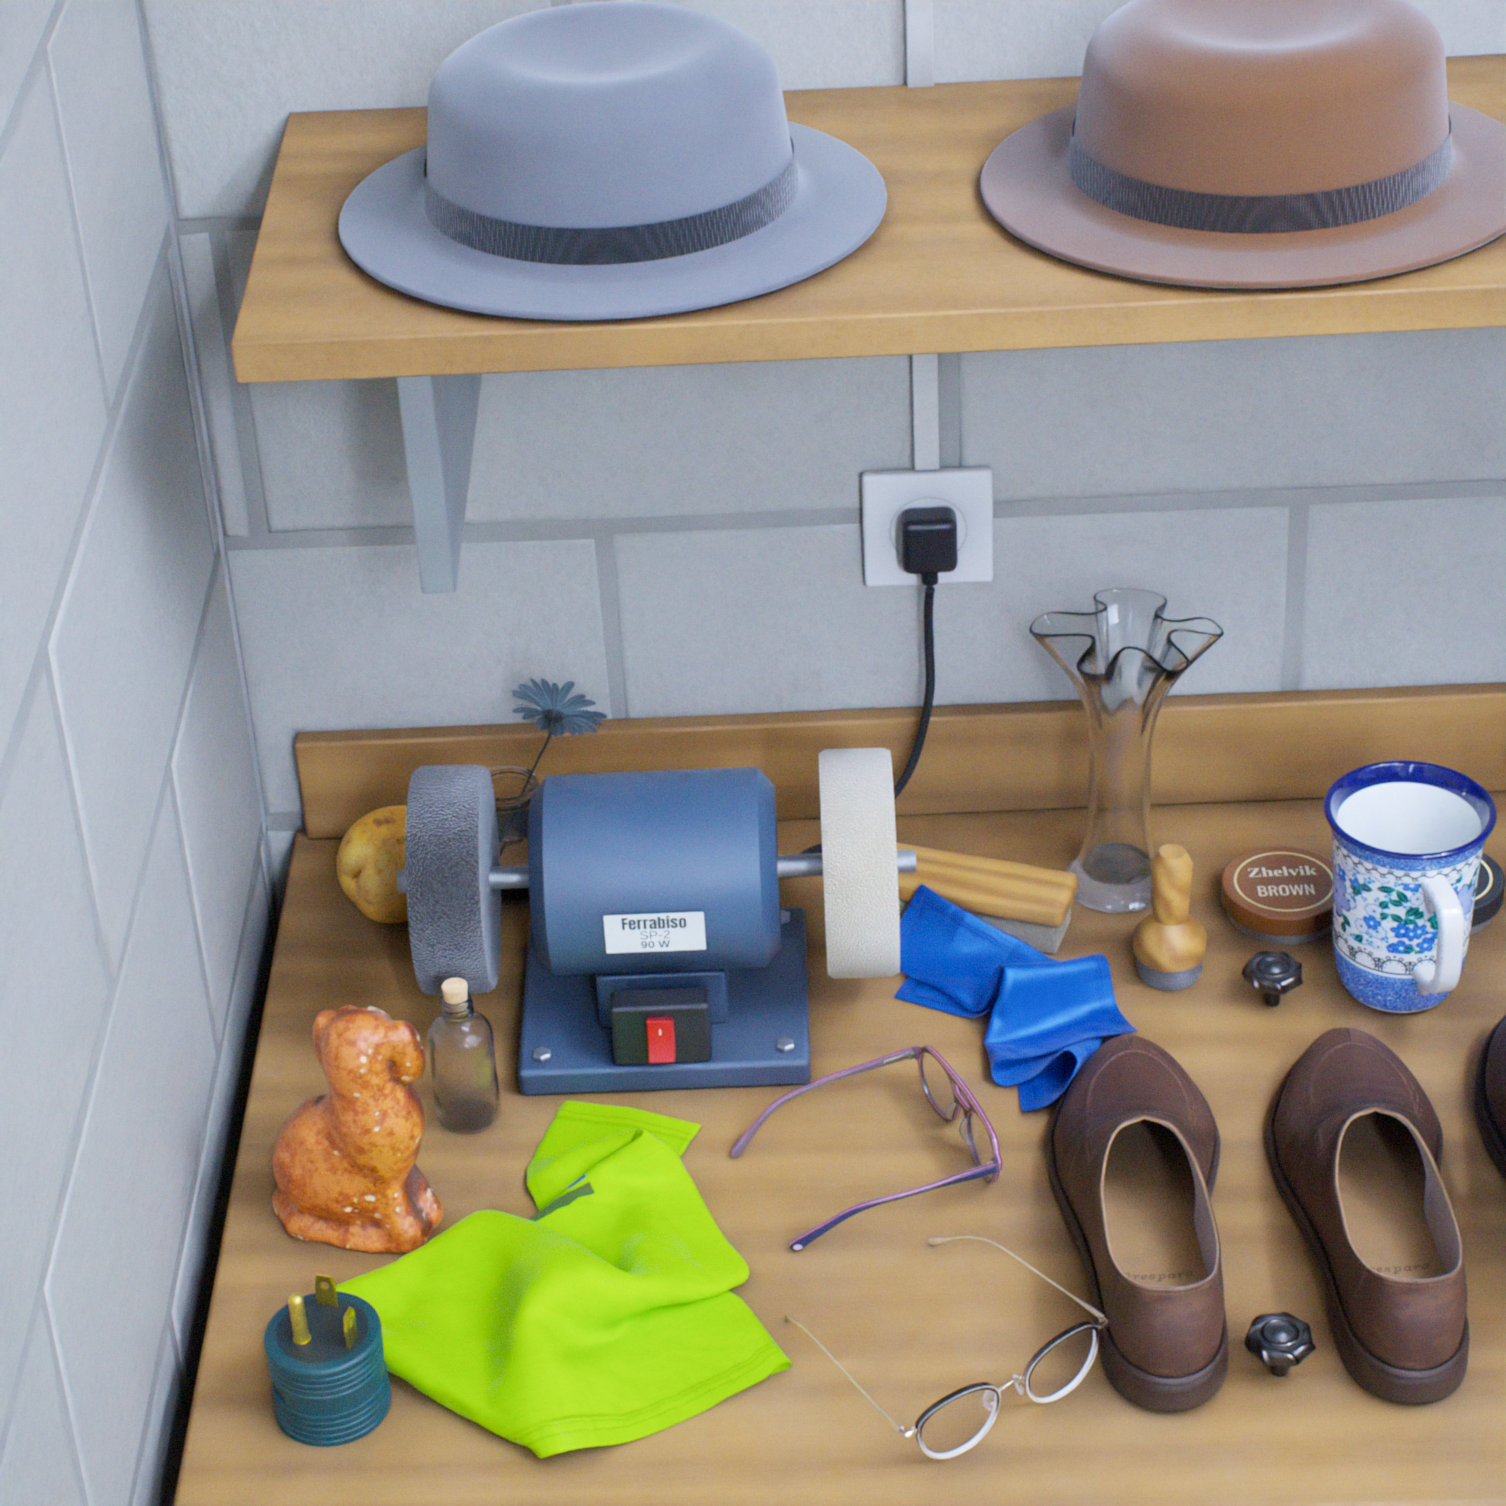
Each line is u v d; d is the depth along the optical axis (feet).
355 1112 6.371
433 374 6.007
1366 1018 7.008
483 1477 6.067
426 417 6.202
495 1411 6.124
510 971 7.270
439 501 6.300
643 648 7.498
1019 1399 6.163
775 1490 6.009
